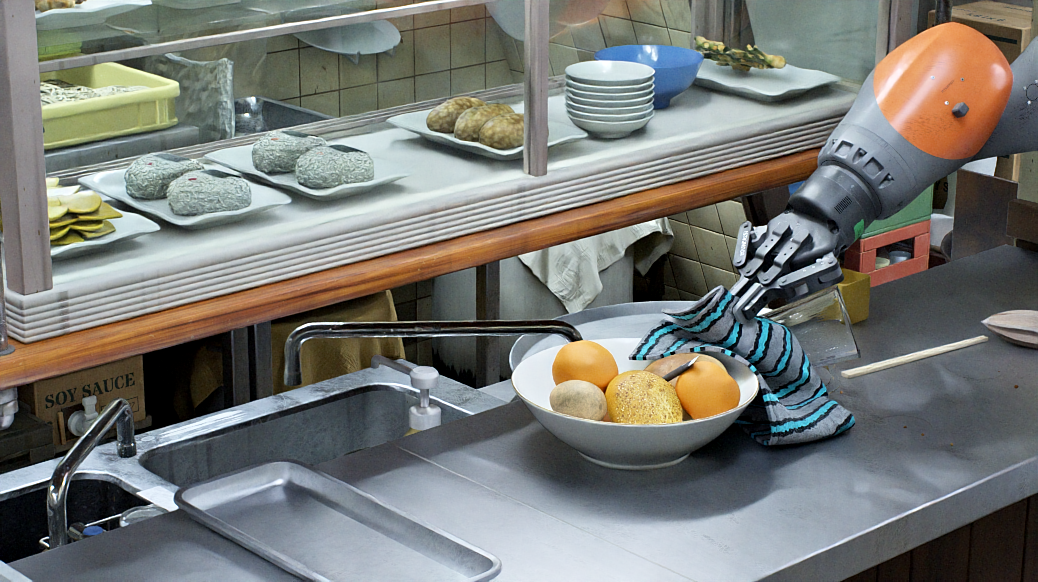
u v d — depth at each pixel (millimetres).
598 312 2994
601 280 4297
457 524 1849
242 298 1862
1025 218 2603
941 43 2089
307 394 2590
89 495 2366
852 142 2070
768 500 1901
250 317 1859
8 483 2329
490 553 1742
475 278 4278
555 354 2071
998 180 2795
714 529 1842
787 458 1993
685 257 4656
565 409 1908
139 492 2301
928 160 2074
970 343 2292
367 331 2282
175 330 1809
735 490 1922
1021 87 2171
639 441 1901
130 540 1814
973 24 5246
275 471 1925
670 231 4413
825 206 2050
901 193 2072
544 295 4254
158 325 1797
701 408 1925
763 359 2054
